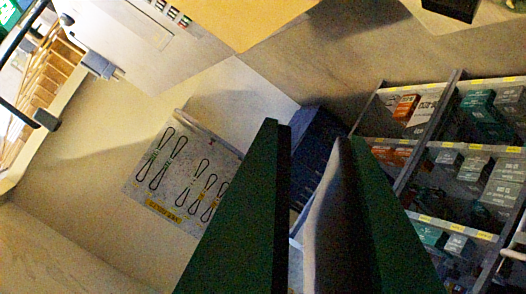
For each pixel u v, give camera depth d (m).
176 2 0.376
